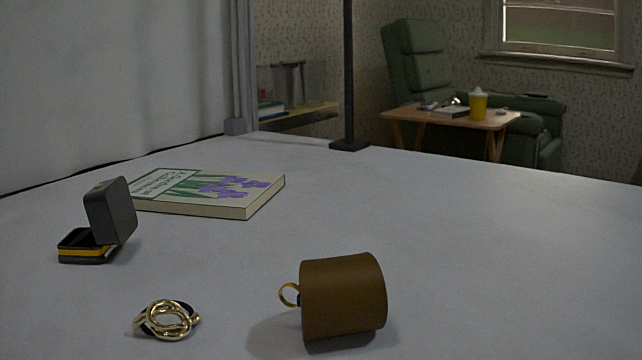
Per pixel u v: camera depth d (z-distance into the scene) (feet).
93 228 1.570
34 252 1.674
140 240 1.822
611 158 9.174
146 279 1.521
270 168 2.783
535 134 6.717
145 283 1.495
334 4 9.163
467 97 9.372
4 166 2.357
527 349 1.129
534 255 1.640
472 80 10.608
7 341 1.086
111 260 1.646
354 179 2.554
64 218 2.036
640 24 8.076
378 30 10.612
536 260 1.602
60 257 1.597
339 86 9.722
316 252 1.725
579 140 9.515
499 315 1.293
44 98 2.484
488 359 1.107
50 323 1.220
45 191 2.424
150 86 3.182
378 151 3.123
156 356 1.130
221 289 1.472
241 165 2.856
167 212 2.104
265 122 4.573
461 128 7.361
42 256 1.646
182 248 1.758
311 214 2.083
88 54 2.758
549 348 1.121
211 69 3.621
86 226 1.950
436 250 1.717
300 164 2.854
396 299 1.406
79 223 1.982
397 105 8.460
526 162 6.884
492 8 9.858
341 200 2.246
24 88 2.379
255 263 1.645
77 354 1.098
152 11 3.064
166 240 1.826
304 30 8.571
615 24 8.513
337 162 2.882
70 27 2.577
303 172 2.694
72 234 1.731
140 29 2.990
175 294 1.435
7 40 2.220
